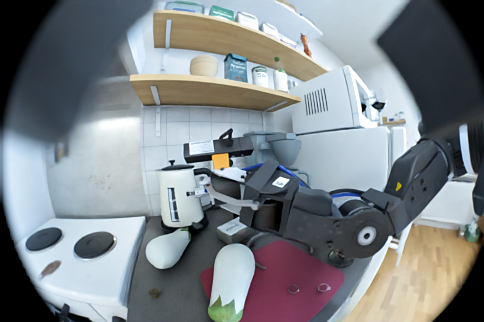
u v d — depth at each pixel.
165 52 0.464
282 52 0.603
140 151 0.452
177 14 0.292
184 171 0.395
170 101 0.471
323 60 1.155
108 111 0.368
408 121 1.066
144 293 0.132
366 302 0.408
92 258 0.137
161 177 0.374
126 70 0.330
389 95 1.254
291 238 0.141
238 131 0.668
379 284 0.496
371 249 0.090
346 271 0.178
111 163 0.388
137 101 0.433
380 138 0.313
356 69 1.590
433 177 0.064
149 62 0.439
